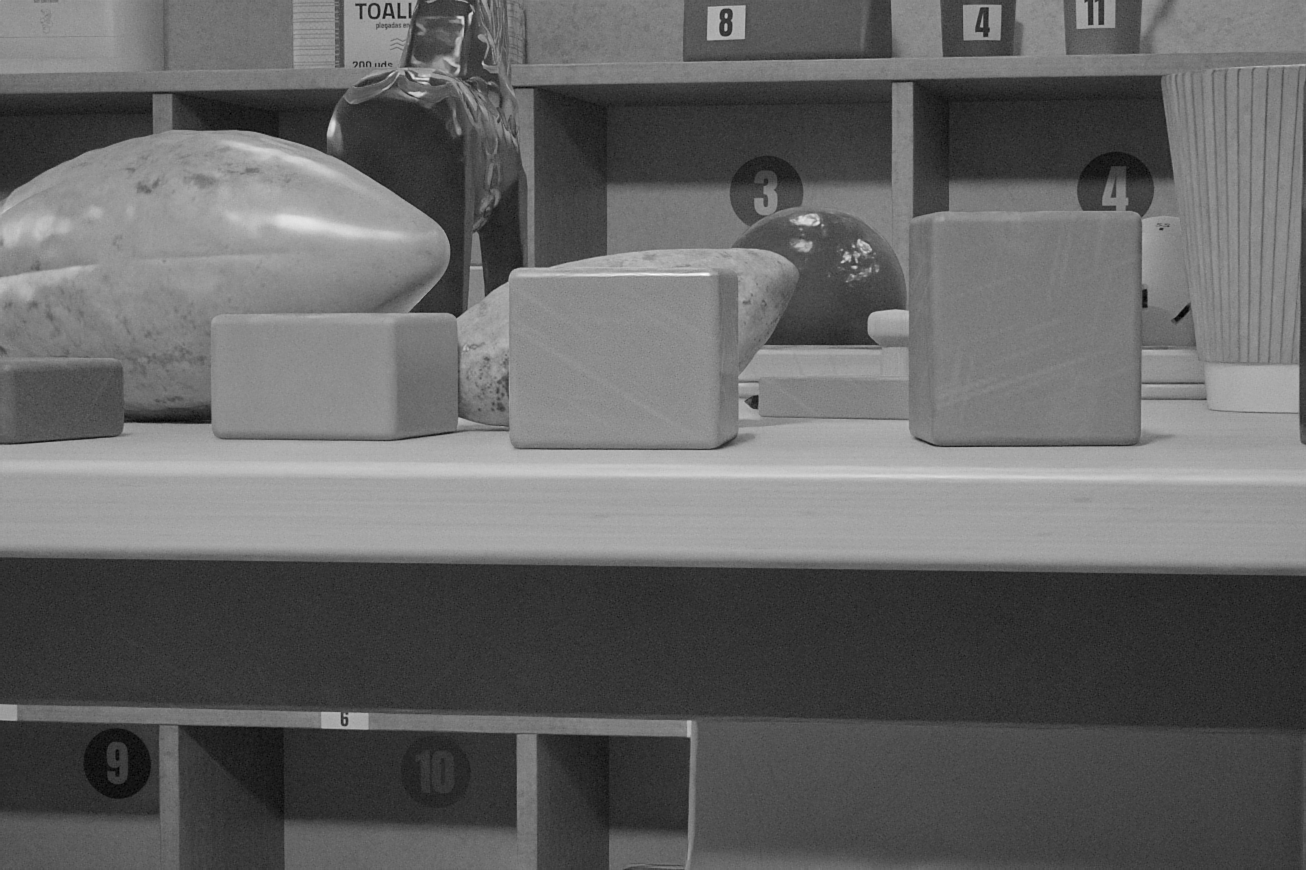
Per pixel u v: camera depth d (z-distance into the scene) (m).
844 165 3.090
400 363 0.859
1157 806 1.725
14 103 3.046
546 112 2.870
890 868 1.759
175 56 3.263
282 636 0.808
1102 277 0.813
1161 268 1.270
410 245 0.943
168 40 3.264
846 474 0.731
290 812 3.231
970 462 0.743
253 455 0.785
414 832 3.207
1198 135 1.037
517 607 0.795
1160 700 0.765
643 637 0.790
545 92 2.866
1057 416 0.814
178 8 3.260
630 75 2.795
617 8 3.171
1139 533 0.718
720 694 0.786
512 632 0.796
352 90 1.286
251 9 3.245
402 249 0.943
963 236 0.812
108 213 0.956
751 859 1.782
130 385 0.968
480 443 0.844
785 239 1.314
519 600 0.795
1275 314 1.024
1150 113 3.030
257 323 0.865
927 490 0.727
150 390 0.967
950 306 0.812
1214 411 1.052
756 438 0.868
